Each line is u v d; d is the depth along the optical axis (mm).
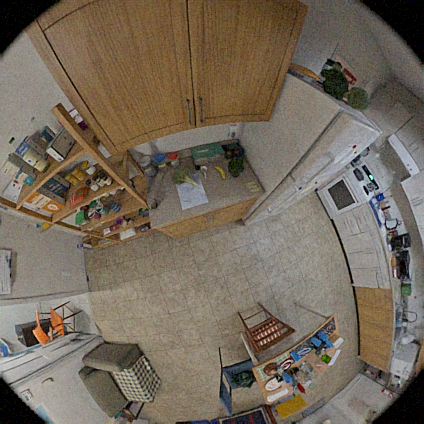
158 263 1624
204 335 1287
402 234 603
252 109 524
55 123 318
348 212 1396
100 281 1471
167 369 1035
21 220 562
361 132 266
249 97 451
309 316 1302
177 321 1353
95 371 510
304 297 1425
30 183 301
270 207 1091
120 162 728
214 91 397
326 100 257
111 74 196
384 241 793
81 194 607
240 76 342
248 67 303
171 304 1437
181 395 817
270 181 885
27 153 191
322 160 459
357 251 1278
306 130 427
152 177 1020
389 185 784
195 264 1633
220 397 437
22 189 305
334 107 245
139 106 358
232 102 468
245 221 1680
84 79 158
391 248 718
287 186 722
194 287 1528
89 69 140
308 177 640
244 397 788
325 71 210
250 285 1534
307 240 1734
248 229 1800
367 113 631
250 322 1348
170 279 1556
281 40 172
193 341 1249
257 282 1546
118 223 1167
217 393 855
